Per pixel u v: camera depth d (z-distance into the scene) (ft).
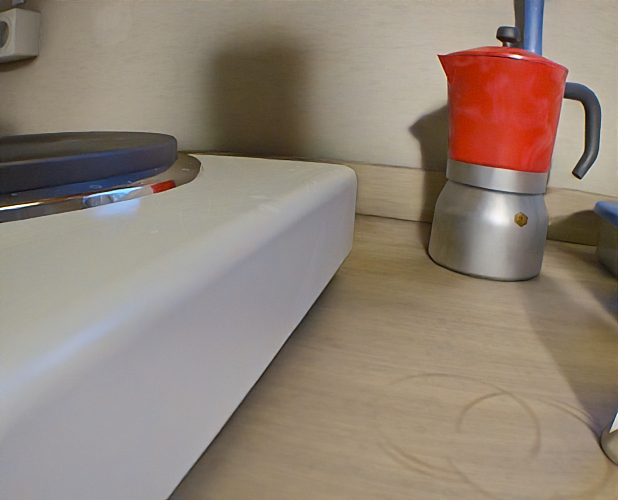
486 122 0.868
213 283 0.318
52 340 0.187
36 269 0.252
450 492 0.377
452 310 0.781
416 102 1.401
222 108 1.591
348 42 1.406
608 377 0.559
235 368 0.376
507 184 0.889
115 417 0.219
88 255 0.282
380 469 0.410
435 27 1.314
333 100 1.475
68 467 0.183
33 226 0.343
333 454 0.430
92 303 0.221
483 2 1.245
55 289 0.226
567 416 0.480
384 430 0.469
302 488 0.383
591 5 1.138
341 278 0.910
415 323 0.727
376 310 0.771
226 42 1.518
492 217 0.904
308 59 1.458
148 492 0.255
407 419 0.487
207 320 0.315
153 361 0.252
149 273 0.268
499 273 0.924
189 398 0.300
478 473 0.400
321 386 0.548
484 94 0.852
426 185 1.382
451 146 0.971
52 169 0.408
